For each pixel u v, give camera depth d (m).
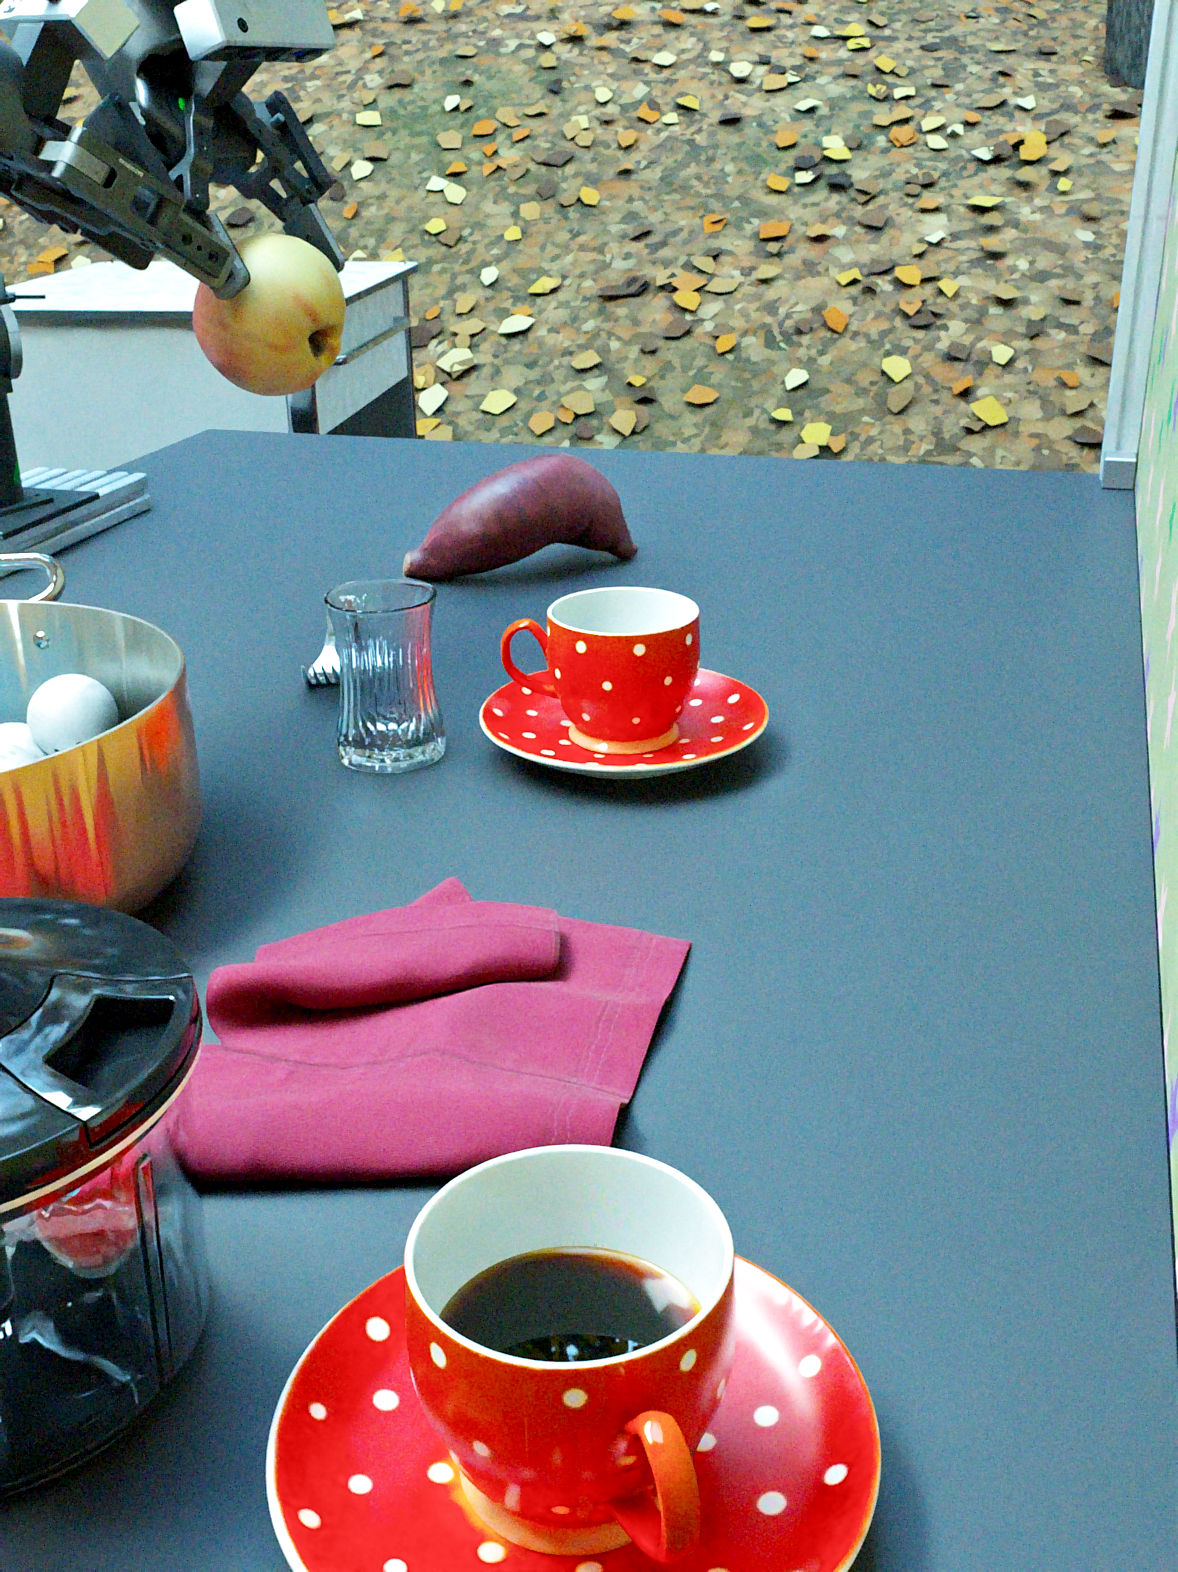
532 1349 0.397
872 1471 0.391
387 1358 0.440
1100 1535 0.400
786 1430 0.416
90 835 0.637
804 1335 0.438
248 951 0.672
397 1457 0.412
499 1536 0.393
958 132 4.896
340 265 0.870
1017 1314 0.471
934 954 0.661
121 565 1.203
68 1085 0.392
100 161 0.704
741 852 0.749
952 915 0.691
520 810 0.795
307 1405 0.418
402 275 1.959
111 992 0.428
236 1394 0.447
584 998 0.612
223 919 0.697
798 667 0.978
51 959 0.435
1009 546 1.215
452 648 1.019
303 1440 0.409
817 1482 0.399
